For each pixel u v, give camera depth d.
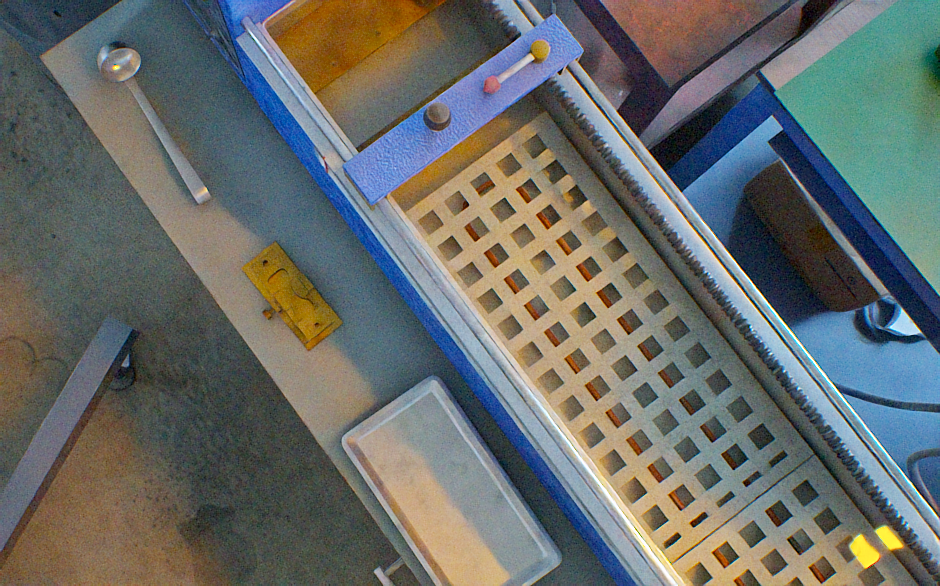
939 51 0.987
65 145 1.824
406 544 1.145
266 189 1.197
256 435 1.759
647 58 1.195
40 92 1.837
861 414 1.549
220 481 1.749
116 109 1.209
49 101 1.835
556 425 0.920
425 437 1.158
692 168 1.292
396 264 1.024
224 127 1.206
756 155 1.601
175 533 1.738
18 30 1.512
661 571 0.902
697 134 1.824
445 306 0.961
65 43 1.220
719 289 0.935
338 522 1.740
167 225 1.191
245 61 1.043
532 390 0.951
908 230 0.984
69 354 1.777
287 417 1.762
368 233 1.061
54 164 1.820
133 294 1.790
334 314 1.175
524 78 0.947
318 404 1.165
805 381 0.952
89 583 1.728
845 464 0.918
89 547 1.735
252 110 1.209
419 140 0.940
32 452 1.607
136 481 1.749
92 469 1.752
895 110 0.999
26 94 1.836
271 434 1.759
